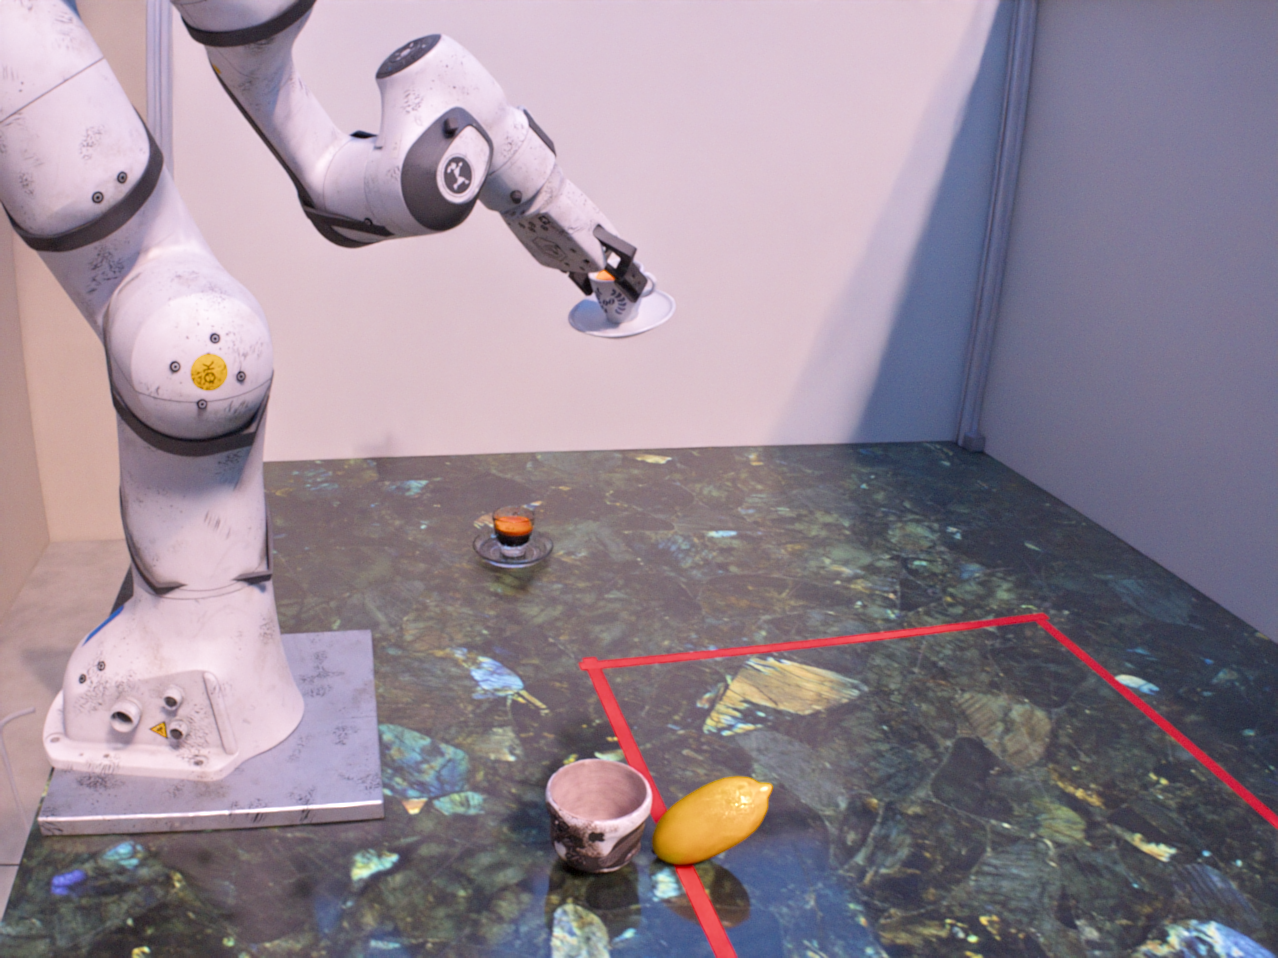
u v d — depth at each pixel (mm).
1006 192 1556
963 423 1694
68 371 2721
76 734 733
